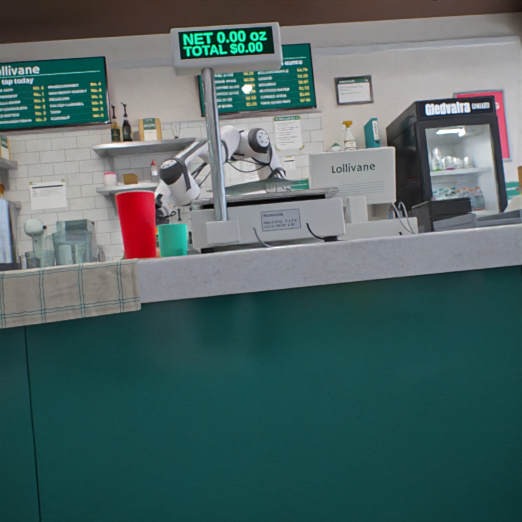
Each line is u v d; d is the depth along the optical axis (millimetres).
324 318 864
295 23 3861
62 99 3683
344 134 3892
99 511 823
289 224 861
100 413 830
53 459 821
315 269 755
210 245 851
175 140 3548
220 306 852
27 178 3699
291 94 3810
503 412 880
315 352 860
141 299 735
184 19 3637
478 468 872
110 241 3724
